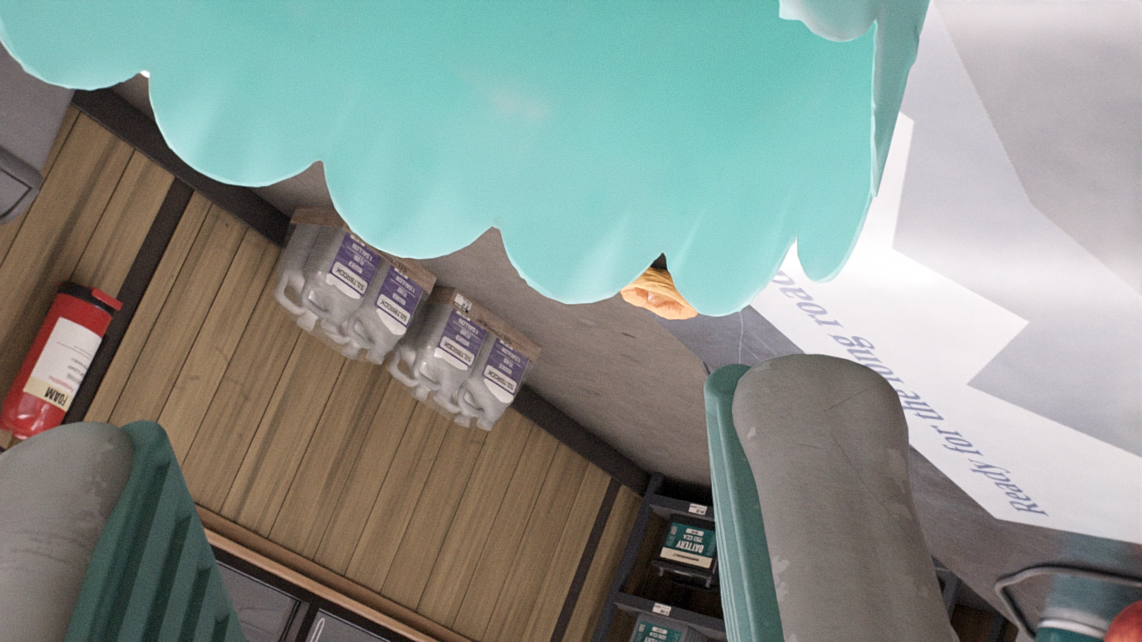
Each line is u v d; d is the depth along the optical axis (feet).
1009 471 2.427
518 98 1.116
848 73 0.925
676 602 19.559
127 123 13.367
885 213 1.725
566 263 1.068
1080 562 2.798
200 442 14.272
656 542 19.545
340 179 1.105
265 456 14.842
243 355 14.541
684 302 2.155
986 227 1.664
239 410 14.565
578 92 1.106
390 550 16.165
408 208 1.106
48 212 12.926
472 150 1.112
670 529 18.647
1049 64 1.328
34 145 11.755
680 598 19.551
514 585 17.646
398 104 1.119
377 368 15.796
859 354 2.186
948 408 2.257
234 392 14.504
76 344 12.610
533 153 1.102
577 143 1.094
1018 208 1.595
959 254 1.753
